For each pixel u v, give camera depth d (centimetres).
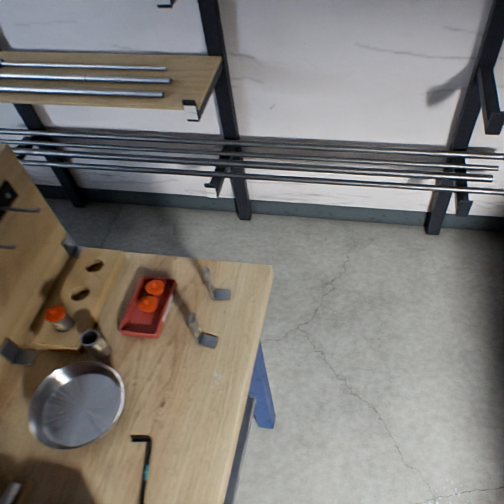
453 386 170.0
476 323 184.6
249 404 107.1
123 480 74.8
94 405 81.6
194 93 146.3
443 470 153.3
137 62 160.2
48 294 97.8
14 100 151.5
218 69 157.6
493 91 137.8
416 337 182.8
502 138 172.4
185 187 222.5
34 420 78.7
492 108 133.0
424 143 179.8
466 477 151.6
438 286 196.3
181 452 76.8
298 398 171.5
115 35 164.8
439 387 170.2
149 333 88.9
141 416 81.0
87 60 163.5
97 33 165.3
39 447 79.0
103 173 224.1
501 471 151.9
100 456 77.4
